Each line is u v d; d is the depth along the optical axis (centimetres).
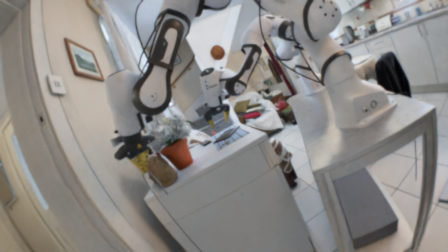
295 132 283.3
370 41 181.8
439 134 77.0
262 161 72.7
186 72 386.8
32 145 40.3
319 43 47.4
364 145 34.1
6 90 36.3
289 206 75.8
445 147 63.9
